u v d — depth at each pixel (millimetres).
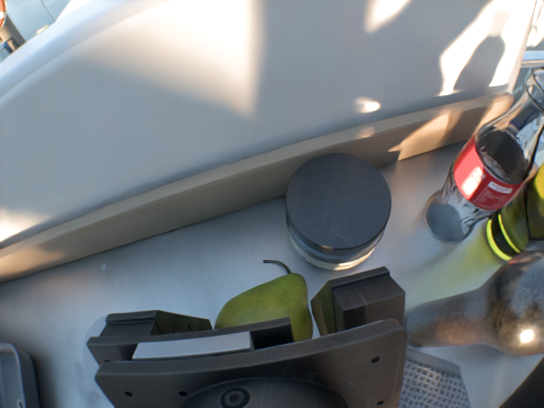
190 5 124
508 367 172
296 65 179
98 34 119
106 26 118
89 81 140
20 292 265
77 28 117
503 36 178
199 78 167
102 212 226
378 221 191
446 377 171
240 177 229
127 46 131
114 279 260
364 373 78
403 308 98
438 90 233
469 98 253
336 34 163
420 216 250
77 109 153
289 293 198
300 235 198
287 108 213
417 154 284
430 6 150
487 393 167
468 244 231
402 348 77
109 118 169
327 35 162
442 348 196
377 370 78
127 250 273
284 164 230
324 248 191
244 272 250
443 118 229
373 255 241
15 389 203
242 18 139
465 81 228
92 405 201
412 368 183
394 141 243
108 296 253
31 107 134
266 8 137
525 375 163
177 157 226
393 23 161
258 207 276
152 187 249
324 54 175
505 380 167
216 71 167
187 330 140
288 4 138
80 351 228
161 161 224
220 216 277
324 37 163
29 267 256
